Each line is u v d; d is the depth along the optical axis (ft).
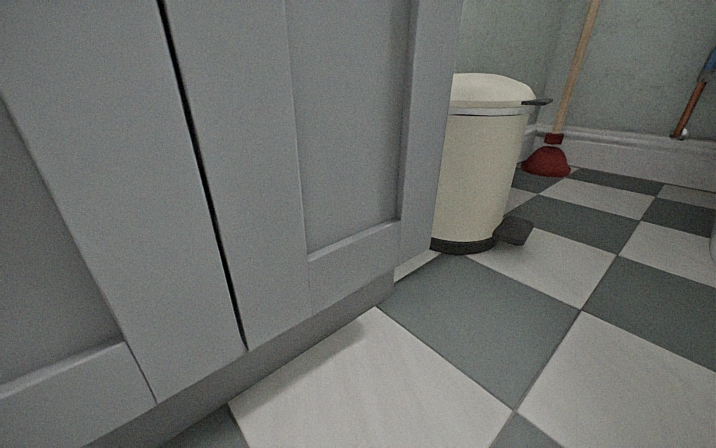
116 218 0.437
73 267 0.445
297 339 1.046
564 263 1.598
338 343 1.135
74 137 0.378
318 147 0.657
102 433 0.537
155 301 0.516
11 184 0.374
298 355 1.080
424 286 1.433
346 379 1.002
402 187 0.879
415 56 0.719
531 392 0.959
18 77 0.332
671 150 2.612
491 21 2.162
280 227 0.634
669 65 2.501
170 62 0.416
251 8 0.456
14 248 0.396
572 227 1.964
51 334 0.456
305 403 0.930
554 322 1.224
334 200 0.744
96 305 0.482
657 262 1.603
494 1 2.103
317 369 1.036
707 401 0.930
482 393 0.956
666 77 2.534
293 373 1.023
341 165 0.719
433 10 0.704
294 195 0.629
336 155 0.698
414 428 0.863
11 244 0.393
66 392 0.475
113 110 0.393
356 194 0.788
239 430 0.865
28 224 0.397
